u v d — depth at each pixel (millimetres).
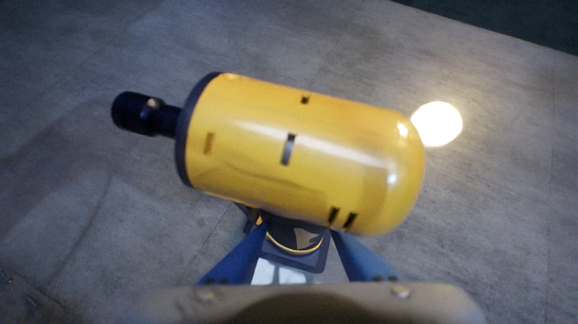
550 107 454
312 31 542
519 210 365
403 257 332
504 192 377
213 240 339
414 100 457
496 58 512
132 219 350
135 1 582
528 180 387
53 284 312
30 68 480
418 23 560
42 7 567
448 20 567
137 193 368
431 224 353
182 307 76
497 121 438
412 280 320
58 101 444
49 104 441
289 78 478
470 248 339
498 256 335
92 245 334
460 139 420
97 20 549
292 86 469
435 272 325
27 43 512
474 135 424
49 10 562
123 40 520
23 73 474
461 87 474
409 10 582
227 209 359
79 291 309
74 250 330
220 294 83
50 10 562
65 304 302
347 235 163
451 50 521
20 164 387
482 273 325
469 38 539
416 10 582
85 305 302
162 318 73
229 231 345
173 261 326
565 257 335
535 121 439
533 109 452
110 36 525
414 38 537
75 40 518
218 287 87
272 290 84
